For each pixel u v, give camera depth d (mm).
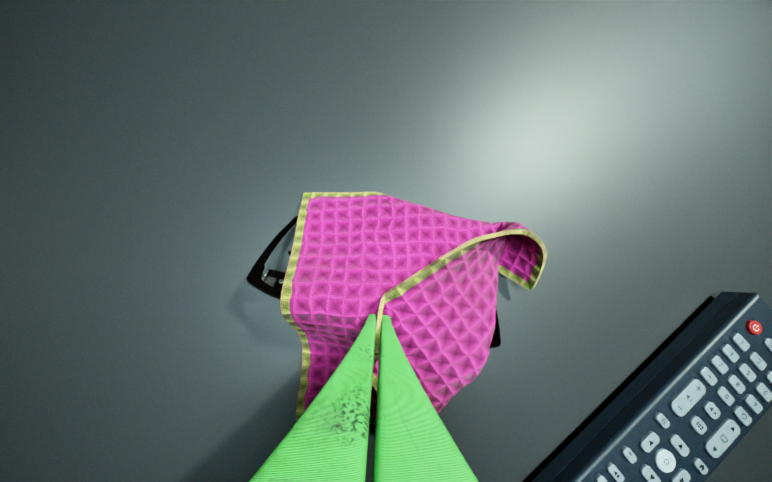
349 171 195
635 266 195
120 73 198
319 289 144
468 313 142
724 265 199
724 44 229
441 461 76
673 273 196
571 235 197
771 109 221
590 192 202
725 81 223
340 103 203
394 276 155
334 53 209
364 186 194
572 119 211
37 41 199
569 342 185
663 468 152
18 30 199
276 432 168
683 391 159
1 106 190
